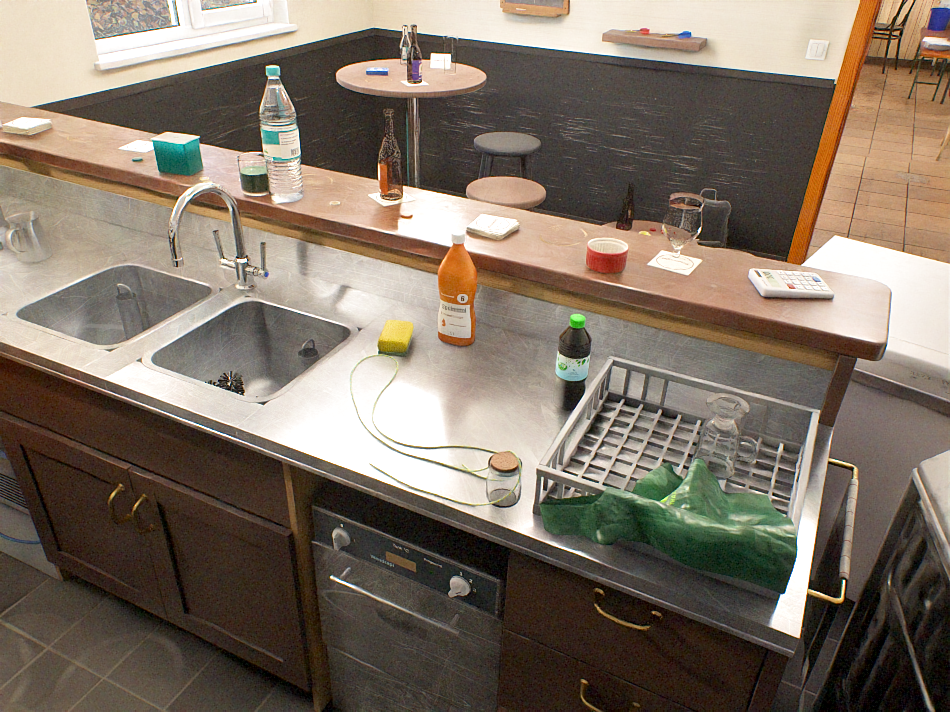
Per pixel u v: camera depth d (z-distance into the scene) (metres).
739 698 1.226
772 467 1.393
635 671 1.307
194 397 1.543
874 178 5.683
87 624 2.156
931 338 1.880
